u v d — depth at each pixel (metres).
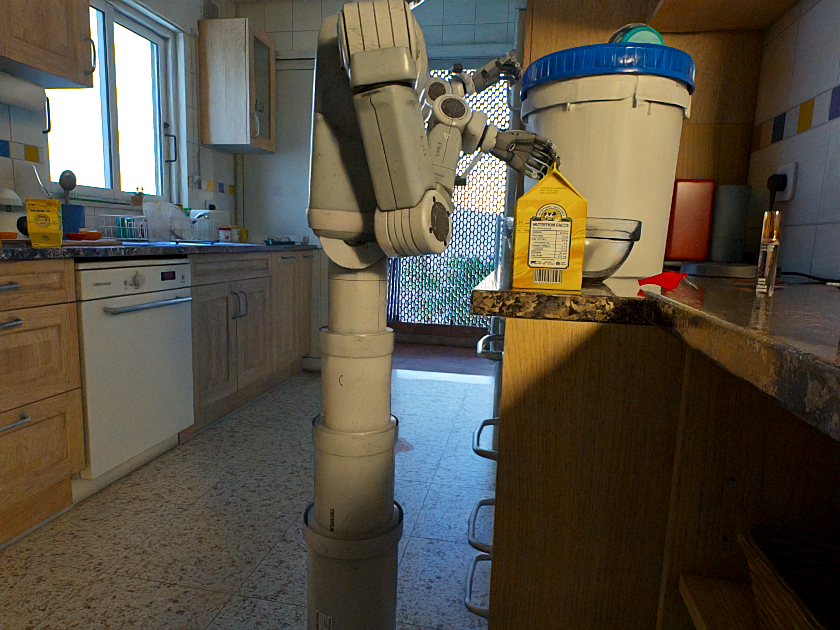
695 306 0.414
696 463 0.534
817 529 0.489
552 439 0.617
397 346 4.875
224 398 2.822
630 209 0.904
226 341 2.700
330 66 0.709
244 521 1.828
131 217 2.415
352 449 0.798
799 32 1.228
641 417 0.595
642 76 0.858
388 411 0.844
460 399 3.317
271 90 3.527
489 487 2.143
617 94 0.864
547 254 0.635
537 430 0.619
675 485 0.544
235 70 3.248
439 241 0.682
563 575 0.637
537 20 1.514
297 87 3.613
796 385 0.243
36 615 1.353
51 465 1.711
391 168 0.649
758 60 1.425
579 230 0.626
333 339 0.791
